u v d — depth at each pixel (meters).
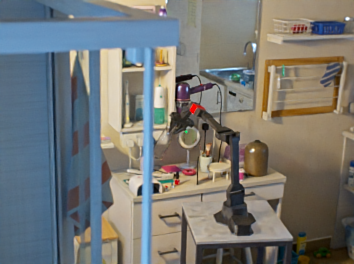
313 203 4.323
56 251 2.009
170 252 3.412
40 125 1.905
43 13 1.817
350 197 4.417
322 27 3.761
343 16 3.994
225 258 4.152
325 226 4.426
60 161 1.971
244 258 4.146
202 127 3.757
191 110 3.238
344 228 4.476
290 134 4.084
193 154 3.835
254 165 3.578
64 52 1.881
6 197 1.925
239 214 3.059
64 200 2.013
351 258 4.356
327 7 3.927
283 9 3.805
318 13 3.913
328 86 4.030
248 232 2.952
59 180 1.946
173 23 0.971
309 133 4.143
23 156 1.911
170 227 3.403
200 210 3.224
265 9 3.756
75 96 1.945
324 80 3.990
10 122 1.866
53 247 2.023
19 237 1.978
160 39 0.969
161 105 3.456
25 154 1.911
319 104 4.110
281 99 3.980
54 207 1.965
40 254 2.023
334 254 4.408
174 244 3.444
